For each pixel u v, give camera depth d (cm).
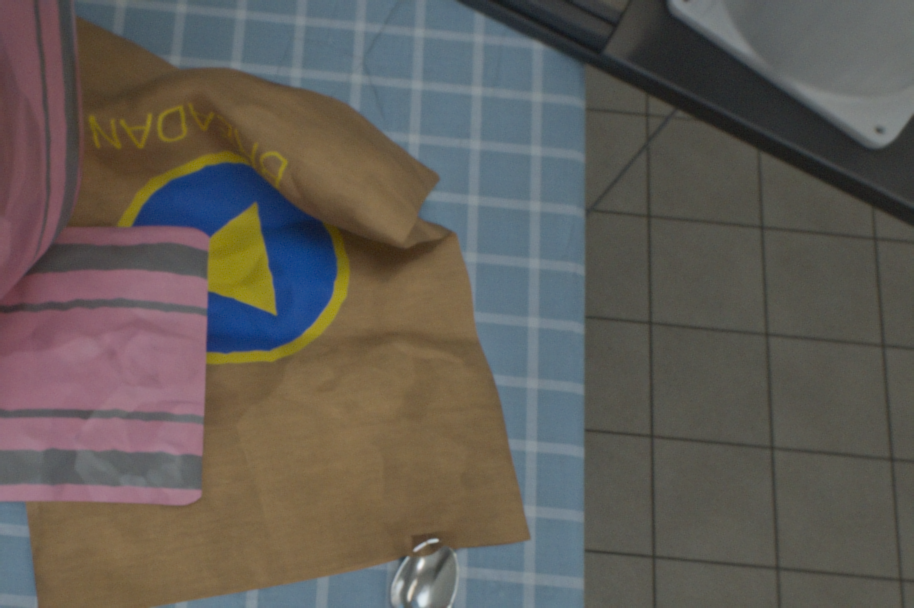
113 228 39.2
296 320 38.8
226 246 40.0
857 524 129.8
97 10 42.6
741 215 140.1
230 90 34.7
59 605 35.5
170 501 36.6
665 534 128.5
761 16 38.2
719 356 134.8
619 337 134.9
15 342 37.9
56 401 36.9
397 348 38.1
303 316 38.8
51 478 36.4
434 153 41.5
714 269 137.9
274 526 36.9
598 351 134.3
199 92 34.6
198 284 38.3
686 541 128.4
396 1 43.3
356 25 42.9
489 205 41.1
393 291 39.2
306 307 38.7
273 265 39.1
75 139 33.4
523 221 40.9
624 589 126.5
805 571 128.1
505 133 41.9
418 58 42.6
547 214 41.1
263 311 38.9
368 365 37.8
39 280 38.4
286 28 42.7
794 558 128.4
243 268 39.5
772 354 135.1
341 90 42.1
